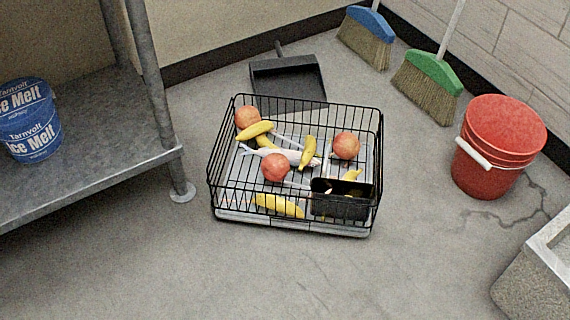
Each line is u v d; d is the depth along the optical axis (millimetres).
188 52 1650
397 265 1211
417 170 1437
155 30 1510
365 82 1730
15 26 1220
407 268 1204
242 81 1729
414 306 1129
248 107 1385
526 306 1013
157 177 1414
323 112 1615
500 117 1363
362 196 1179
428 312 1117
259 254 1235
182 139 1524
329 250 1244
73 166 1156
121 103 1321
